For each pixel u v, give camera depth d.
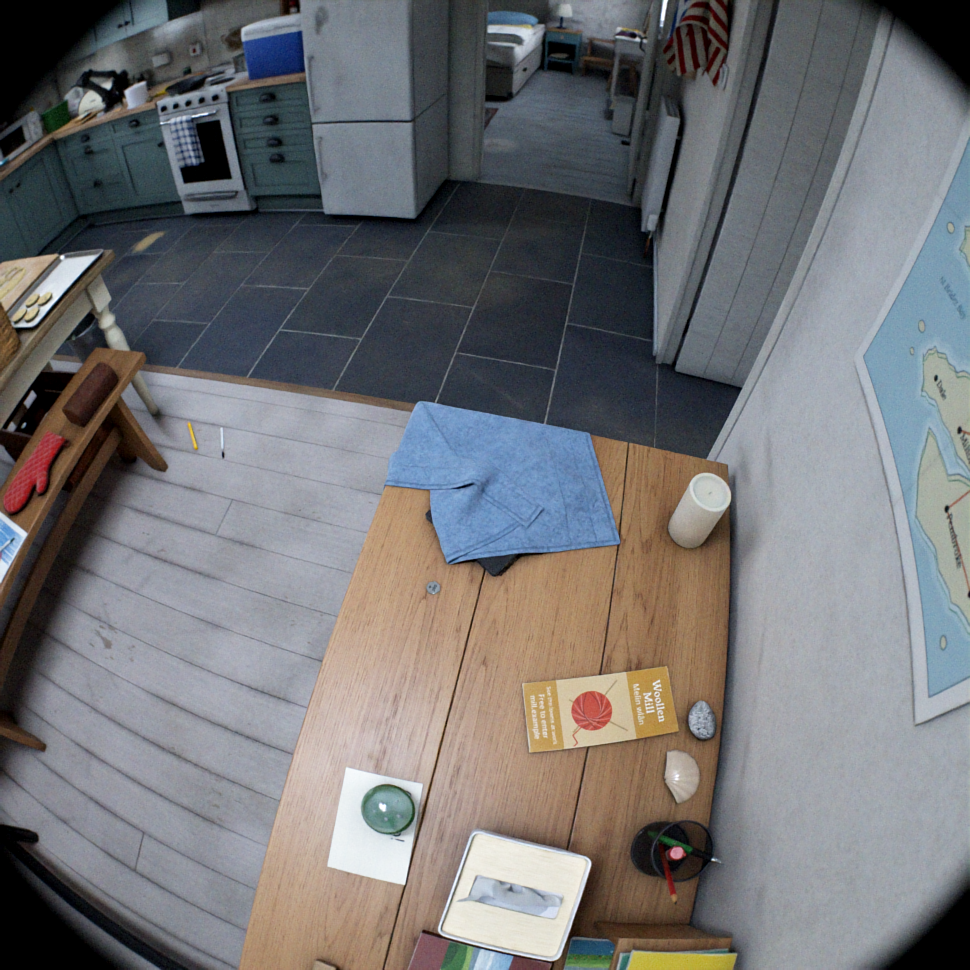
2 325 1.014
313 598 1.562
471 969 0.486
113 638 1.420
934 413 0.372
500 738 0.692
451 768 0.665
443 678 0.736
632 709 0.715
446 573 0.826
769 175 1.365
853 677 0.436
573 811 0.636
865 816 0.332
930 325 0.380
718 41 1.200
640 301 2.408
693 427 1.991
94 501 1.697
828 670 0.488
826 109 1.109
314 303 2.321
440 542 0.841
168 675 1.381
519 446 0.945
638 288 2.467
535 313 2.311
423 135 2.412
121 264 2.620
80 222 2.950
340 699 0.709
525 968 0.489
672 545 0.866
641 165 2.744
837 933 0.280
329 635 1.502
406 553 0.841
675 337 2.056
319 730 0.681
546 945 0.425
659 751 0.683
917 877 0.229
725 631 0.784
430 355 2.139
